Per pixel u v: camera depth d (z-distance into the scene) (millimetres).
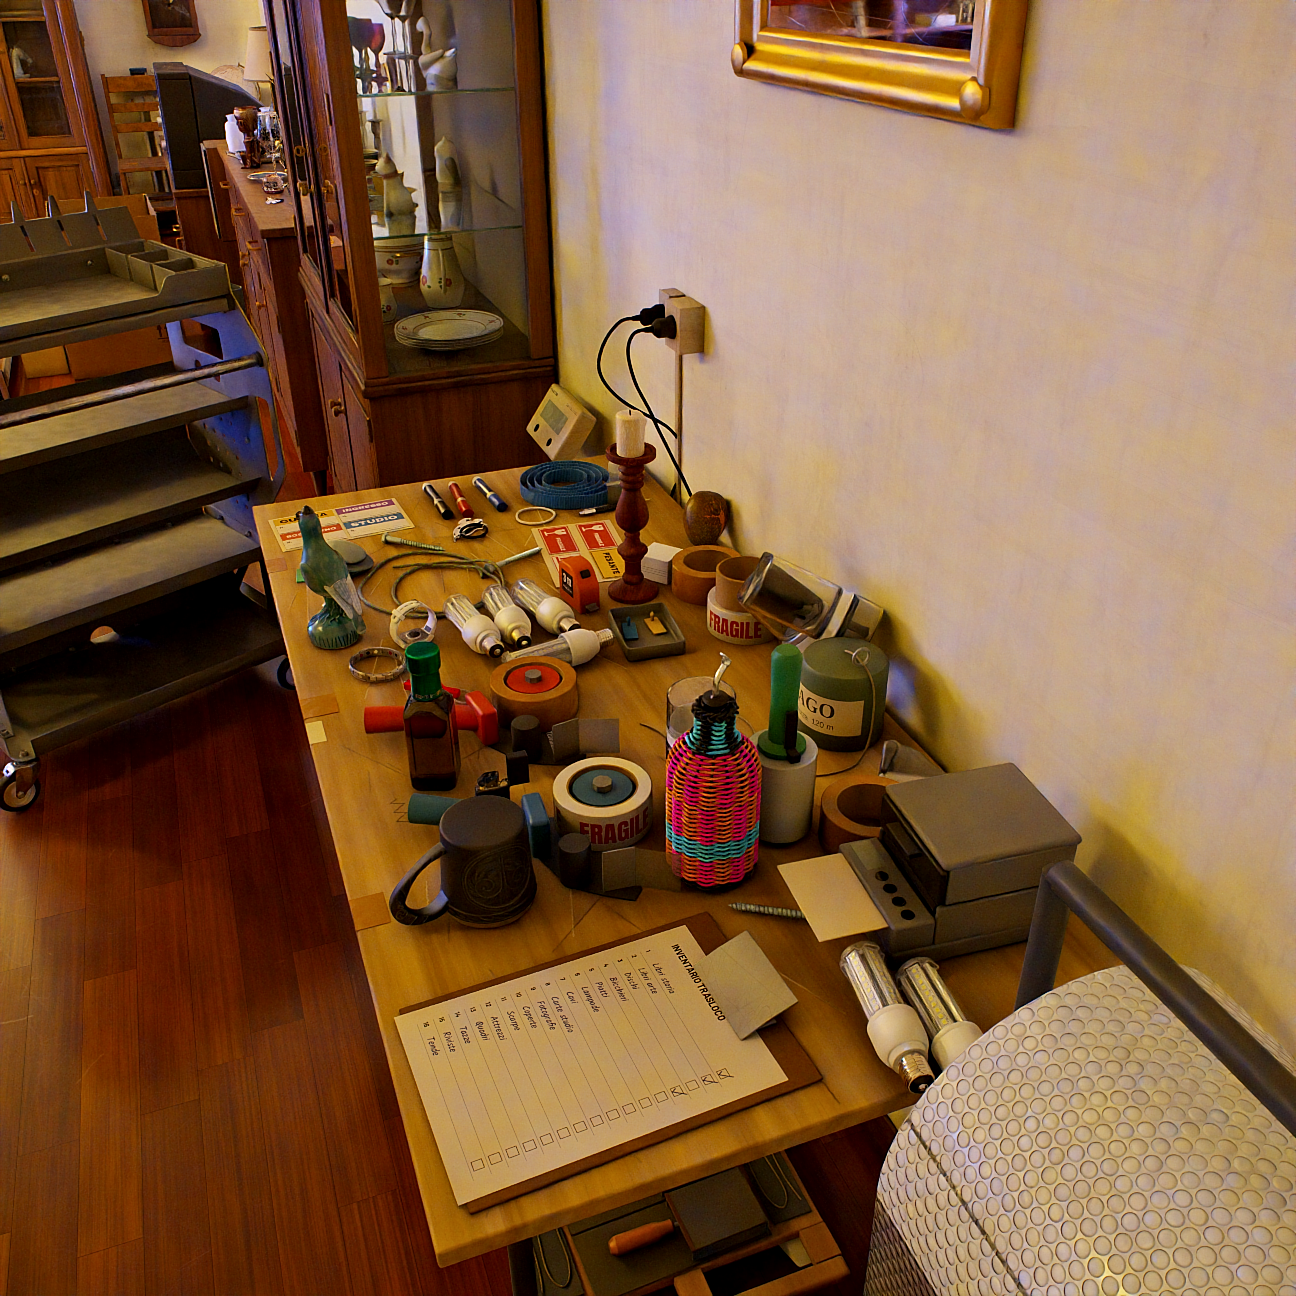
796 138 1548
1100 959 1187
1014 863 1139
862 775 1366
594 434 2596
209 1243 1756
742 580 1757
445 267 3022
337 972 2212
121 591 2729
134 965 2230
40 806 2638
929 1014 1095
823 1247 1688
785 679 1246
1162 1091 747
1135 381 1068
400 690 1616
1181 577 1060
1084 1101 756
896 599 1528
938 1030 1079
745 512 1920
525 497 2144
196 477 2904
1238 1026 715
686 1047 1093
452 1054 1087
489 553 1970
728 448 1936
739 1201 1718
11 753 2596
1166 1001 749
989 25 1111
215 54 7499
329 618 1699
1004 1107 780
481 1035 1106
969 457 1323
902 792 1209
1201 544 1031
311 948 2265
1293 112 871
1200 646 1054
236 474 2888
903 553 1491
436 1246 934
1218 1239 672
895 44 1285
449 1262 938
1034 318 1179
